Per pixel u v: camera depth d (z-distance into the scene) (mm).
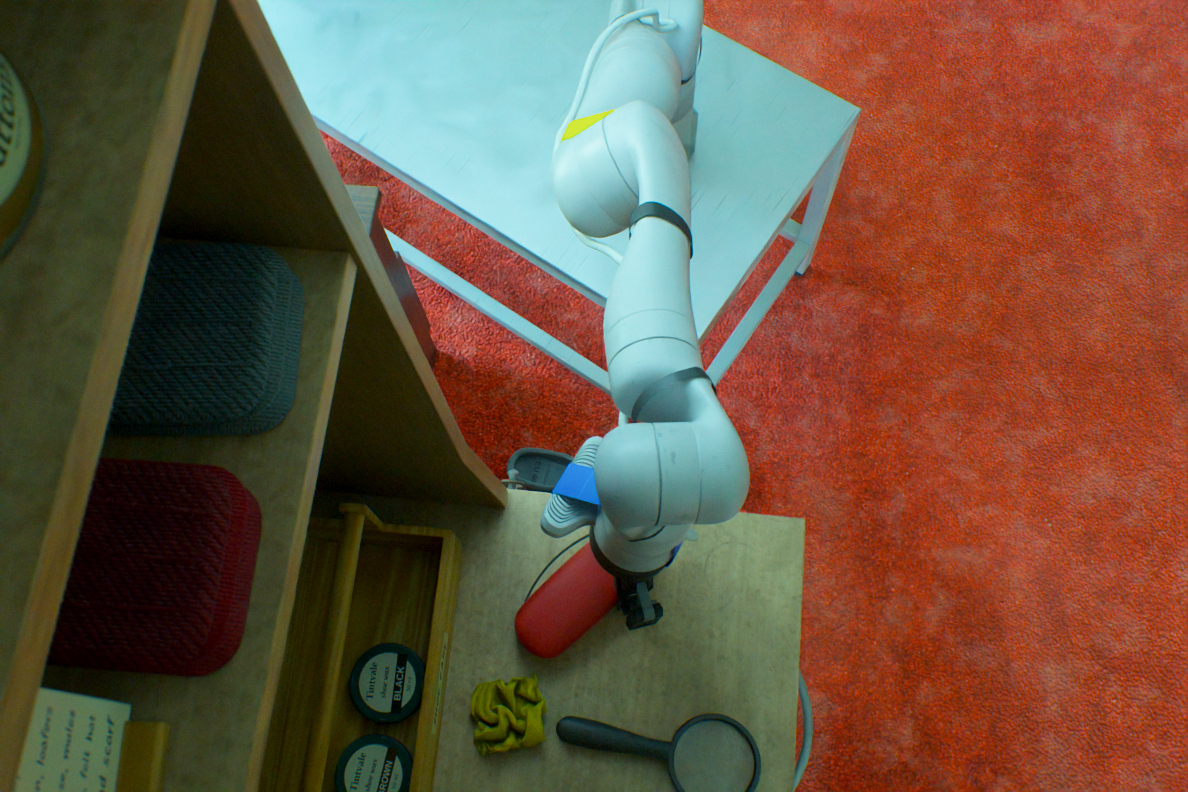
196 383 543
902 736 1772
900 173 2102
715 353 2010
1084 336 1969
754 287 2047
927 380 1964
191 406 539
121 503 524
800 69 2193
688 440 747
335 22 1693
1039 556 1849
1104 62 2147
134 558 515
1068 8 2193
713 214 1538
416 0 1695
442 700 1053
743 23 2239
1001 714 1772
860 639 1826
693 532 871
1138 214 2038
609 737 1024
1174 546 1838
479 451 1983
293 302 578
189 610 505
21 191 351
